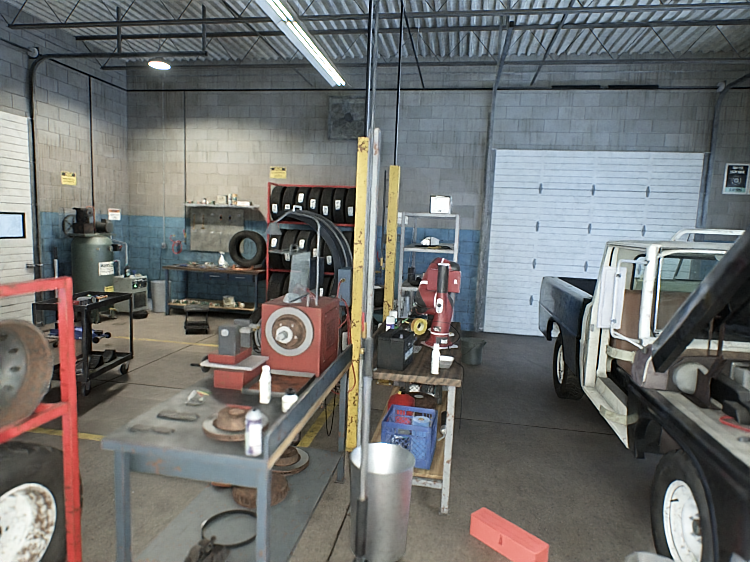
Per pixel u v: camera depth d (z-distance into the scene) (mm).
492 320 8376
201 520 2516
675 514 2570
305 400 2307
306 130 8614
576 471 3659
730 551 1840
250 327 2797
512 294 8269
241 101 8757
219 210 9041
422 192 8390
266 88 8652
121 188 9148
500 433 4283
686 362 2679
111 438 1992
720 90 7337
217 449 1936
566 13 5154
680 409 2447
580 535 2887
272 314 2713
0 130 6638
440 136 8234
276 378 2817
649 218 7770
